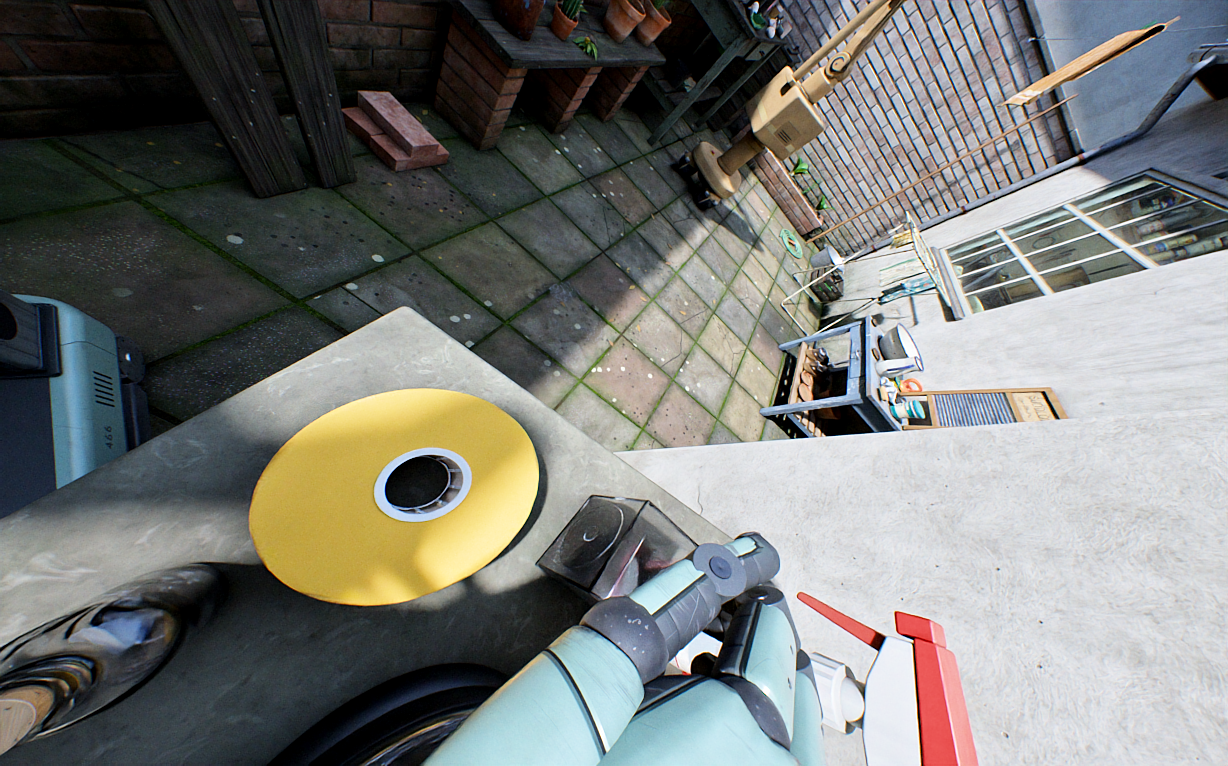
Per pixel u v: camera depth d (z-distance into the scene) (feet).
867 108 10.220
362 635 0.602
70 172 2.390
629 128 7.525
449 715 0.497
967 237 9.715
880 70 9.528
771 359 8.093
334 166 3.244
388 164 3.812
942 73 9.132
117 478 0.502
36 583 0.440
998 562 0.816
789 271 10.895
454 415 0.682
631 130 7.551
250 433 0.599
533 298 4.458
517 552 0.800
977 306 7.760
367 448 0.581
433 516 0.604
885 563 0.958
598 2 5.079
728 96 9.252
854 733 0.748
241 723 0.499
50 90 2.212
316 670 0.558
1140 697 0.579
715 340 6.848
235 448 0.583
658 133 7.601
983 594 0.790
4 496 1.435
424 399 0.658
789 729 0.221
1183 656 0.583
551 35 4.034
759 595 0.346
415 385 0.783
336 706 0.558
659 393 5.342
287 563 0.483
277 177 2.979
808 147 11.484
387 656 0.613
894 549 0.970
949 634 0.775
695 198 8.423
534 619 0.776
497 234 4.440
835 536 1.101
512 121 5.310
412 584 0.558
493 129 4.464
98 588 0.465
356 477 0.561
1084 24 9.672
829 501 1.207
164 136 2.758
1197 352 4.488
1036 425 0.988
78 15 2.044
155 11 1.888
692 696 0.210
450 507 0.624
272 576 0.562
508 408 0.900
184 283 2.556
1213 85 7.630
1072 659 0.649
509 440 0.732
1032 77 8.615
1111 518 0.757
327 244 3.213
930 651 0.531
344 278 3.208
